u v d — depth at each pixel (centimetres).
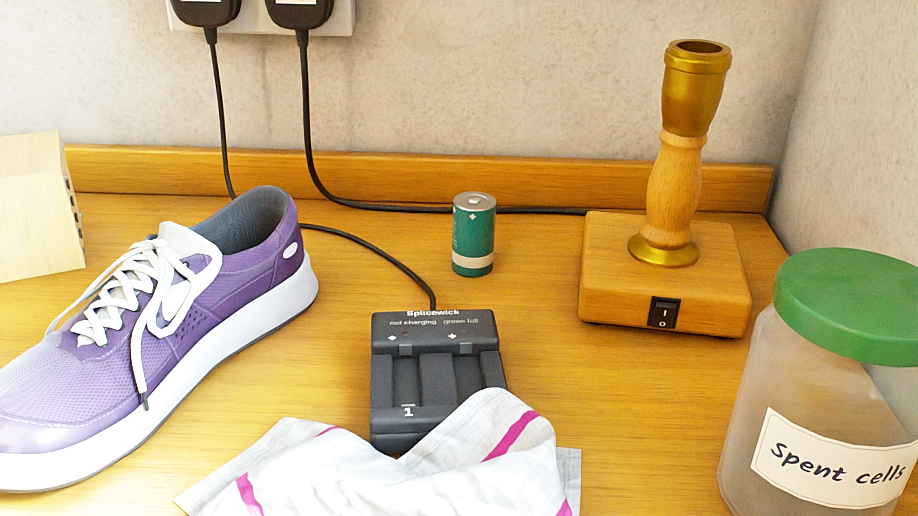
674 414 48.8
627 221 62.2
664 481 44.1
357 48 66.9
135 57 67.9
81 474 41.9
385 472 41.5
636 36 65.8
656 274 55.5
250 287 52.2
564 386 50.9
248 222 57.6
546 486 37.4
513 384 51.0
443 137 70.9
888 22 53.4
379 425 43.7
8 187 56.8
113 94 69.7
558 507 37.2
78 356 44.9
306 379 51.0
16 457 39.9
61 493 42.5
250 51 67.3
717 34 65.5
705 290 53.9
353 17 64.3
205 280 48.9
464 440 43.6
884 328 33.6
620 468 44.9
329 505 37.0
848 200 58.2
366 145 71.5
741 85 67.6
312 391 50.0
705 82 49.9
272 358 52.8
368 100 69.3
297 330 55.5
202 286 48.7
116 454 43.8
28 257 59.8
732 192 71.2
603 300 54.8
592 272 55.6
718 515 42.1
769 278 62.8
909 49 50.7
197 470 44.1
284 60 67.7
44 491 41.1
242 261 50.7
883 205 53.3
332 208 71.6
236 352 52.5
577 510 42.0
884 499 37.5
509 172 70.8
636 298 54.3
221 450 45.5
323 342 54.4
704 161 71.4
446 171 71.0
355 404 49.1
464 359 49.9
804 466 37.1
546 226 69.5
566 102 68.9
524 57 66.9
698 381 51.6
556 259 64.6
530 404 49.4
